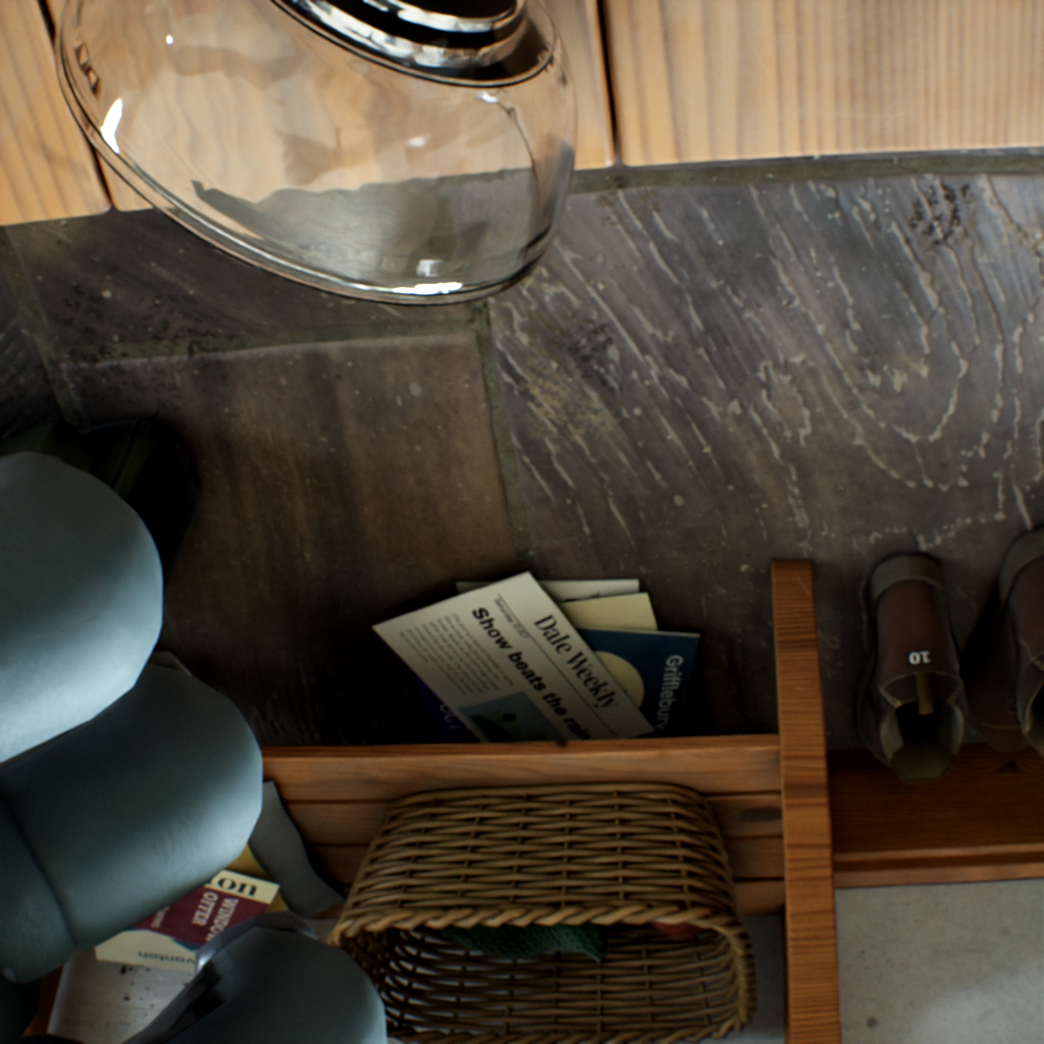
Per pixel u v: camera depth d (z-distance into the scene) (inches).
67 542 3.30
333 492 61.86
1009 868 65.73
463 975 63.22
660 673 66.69
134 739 3.96
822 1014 48.23
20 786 3.84
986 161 49.00
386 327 55.89
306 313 55.54
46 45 15.56
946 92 15.23
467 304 54.90
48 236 53.79
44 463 3.45
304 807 61.29
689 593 64.60
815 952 49.89
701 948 61.69
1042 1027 60.59
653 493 60.67
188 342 56.99
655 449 59.03
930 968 63.46
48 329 56.93
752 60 15.19
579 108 15.75
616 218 51.74
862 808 68.87
